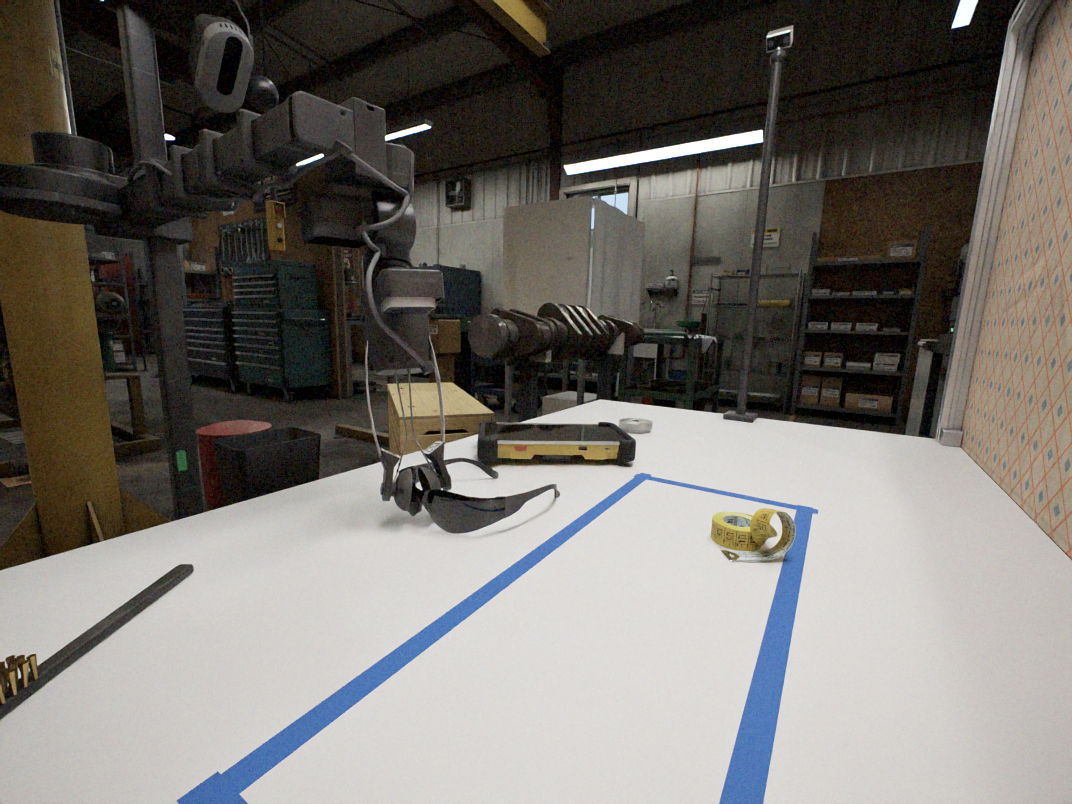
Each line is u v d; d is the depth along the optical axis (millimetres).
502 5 3222
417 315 467
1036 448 527
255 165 420
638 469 655
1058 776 215
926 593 362
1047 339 538
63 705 240
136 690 251
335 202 418
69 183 597
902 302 4756
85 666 267
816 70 4903
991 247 791
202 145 461
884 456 754
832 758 221
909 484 619
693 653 289
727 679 269
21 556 1594
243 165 416
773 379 5492
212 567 374
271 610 321
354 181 429
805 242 5142
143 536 423
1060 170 567
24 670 240
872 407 4681
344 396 5370
